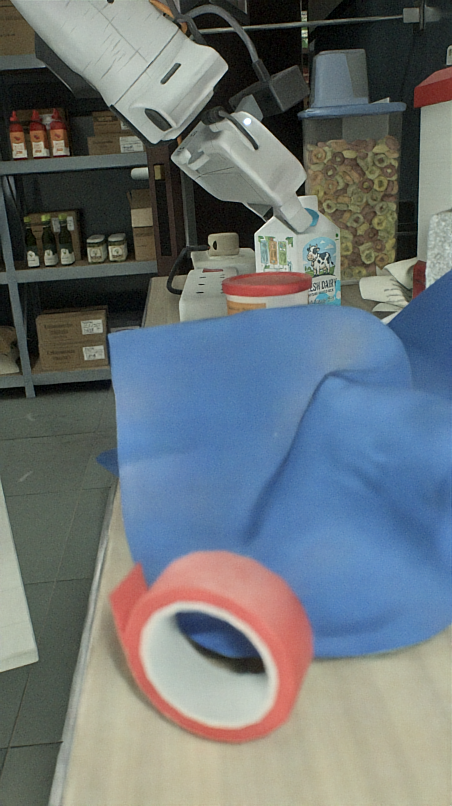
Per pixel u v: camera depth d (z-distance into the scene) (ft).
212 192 2.395
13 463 8.595
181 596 0.567
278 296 1.476
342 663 0.697
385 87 4.088
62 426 9.777
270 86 1.876
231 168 1.953
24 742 4.282
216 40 3.980
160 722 0.637
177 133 1.971
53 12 1.771
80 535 6.738
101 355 11.181
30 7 1.787
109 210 11.813
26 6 1.793
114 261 10.689
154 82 1.850
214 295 2.121
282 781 0.568
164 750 0.606
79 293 12.215
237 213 4.491
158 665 0.615
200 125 2.211
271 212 2.275
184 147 2.164
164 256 3.567
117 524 1.008
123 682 0.691
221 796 0.558
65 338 11.056
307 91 1.903
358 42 4.563
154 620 0.585
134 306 12.354
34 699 4.634
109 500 1.093
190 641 0.745
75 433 9.470
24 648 1.601
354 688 0.662
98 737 0.625
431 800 0.542
